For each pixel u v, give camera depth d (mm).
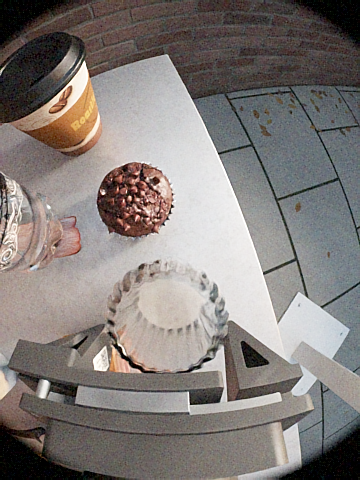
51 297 200
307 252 1074
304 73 1024
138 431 52
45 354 75
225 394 194
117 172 169
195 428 53
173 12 513
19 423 181
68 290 201
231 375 104
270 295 1054
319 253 1074
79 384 67
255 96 1146
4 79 99
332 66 935
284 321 1031
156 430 52
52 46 101
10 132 215
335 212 1094
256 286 203
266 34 682
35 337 196
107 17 458
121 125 215
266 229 1081
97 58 636
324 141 1128
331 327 1028
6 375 171
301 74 1034
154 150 213
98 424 52
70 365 73
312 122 1141
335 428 966
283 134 1126
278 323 1031
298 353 976
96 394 65
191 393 68
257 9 525
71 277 202
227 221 208
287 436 187
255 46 770
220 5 501
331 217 1091
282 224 1084
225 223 208
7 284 200
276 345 199
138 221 165
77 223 206
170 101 218
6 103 94
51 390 74
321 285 1061
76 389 72
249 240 207
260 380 88
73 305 200
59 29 424
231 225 208
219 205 209
